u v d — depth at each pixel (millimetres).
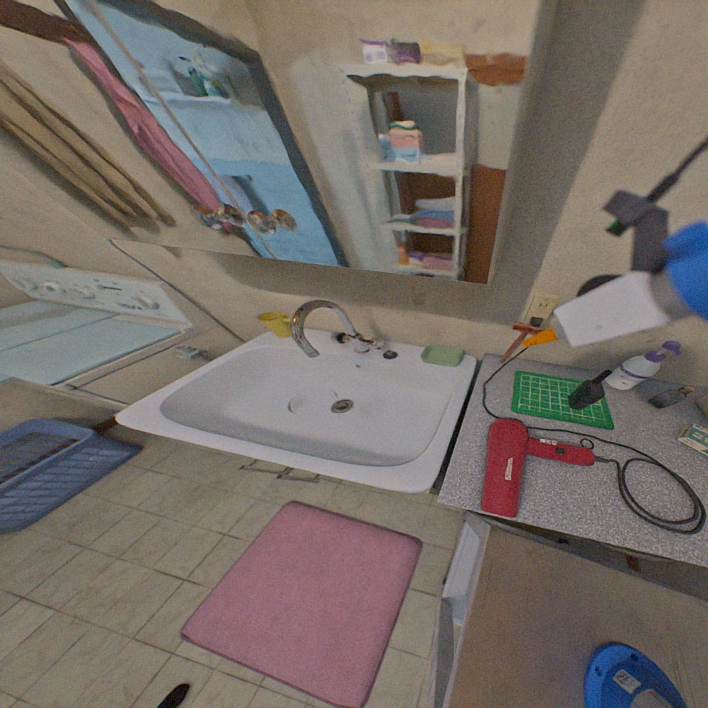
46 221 574
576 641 289
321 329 751
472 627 294
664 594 327
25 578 727
